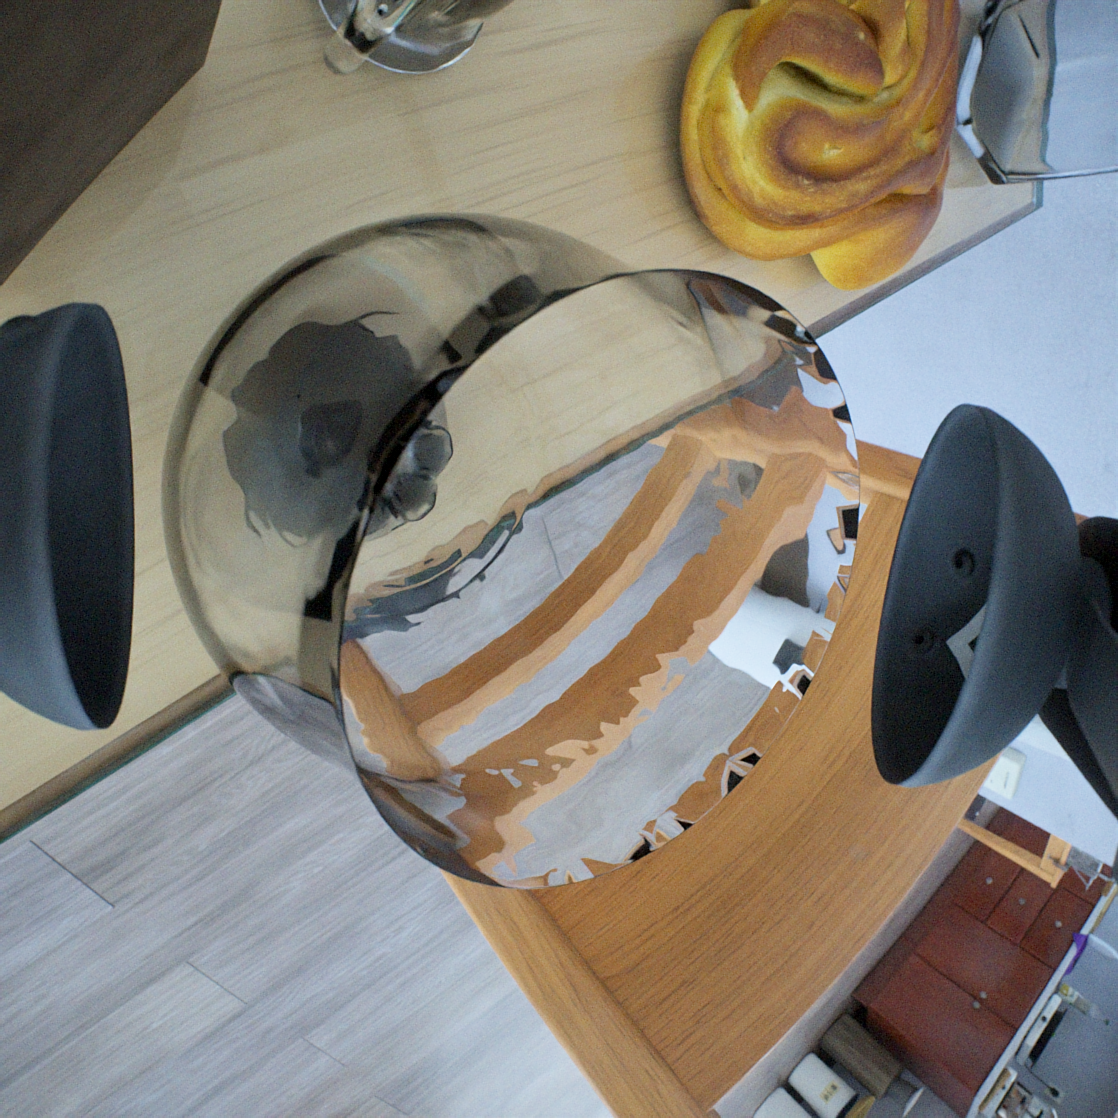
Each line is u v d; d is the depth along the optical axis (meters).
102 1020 0.942
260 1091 1.180
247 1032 1.116
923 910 3.689
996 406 0.800
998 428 0.052
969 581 0.074
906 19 0.194
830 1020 3.402
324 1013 1.210
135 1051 0.993
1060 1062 3.150
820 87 0.201
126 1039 0.977
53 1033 0.902
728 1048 0.266
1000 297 0.719
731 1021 0.275
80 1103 0.963
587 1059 0.273
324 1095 1.286
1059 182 0.602
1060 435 0.745
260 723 0.960
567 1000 0.292
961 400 0.839
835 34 0.176
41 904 0.838
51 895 0.843
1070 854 2.596
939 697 0.072
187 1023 1.036
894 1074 3.138
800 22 0.173
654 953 0.306
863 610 0.393
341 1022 1.244
